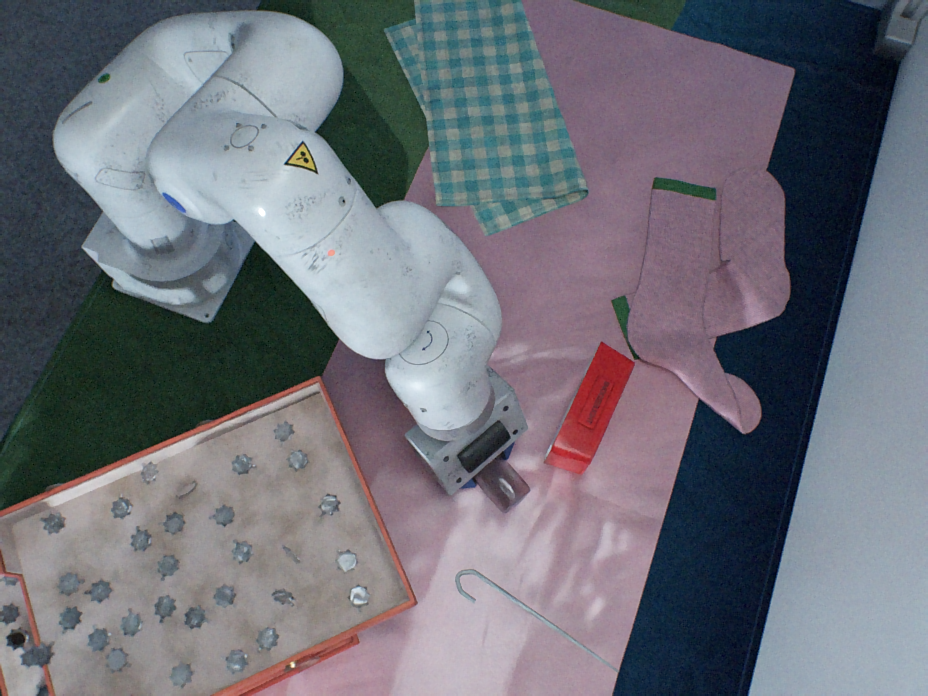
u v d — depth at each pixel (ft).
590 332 3.017
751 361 2.989
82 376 2.936
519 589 2.701
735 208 3.188
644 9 3.537
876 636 1.947
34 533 2.436
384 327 1.903
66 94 6.086
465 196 3.197
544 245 3.137
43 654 2.315
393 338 1.935
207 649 2.329
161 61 2.291
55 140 2.243
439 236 1.992
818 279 3.106
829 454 2.657
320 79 1.908
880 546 2.089
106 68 2.295
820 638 2.239
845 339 2.898
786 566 2.676
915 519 1.964
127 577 2.395
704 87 3.390
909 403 2.218
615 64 3.431
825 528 2.474
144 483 2.490
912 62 3.290
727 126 3.333
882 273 2.772
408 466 2.836
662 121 3.337
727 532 2.777
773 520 2.793
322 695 2.583
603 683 2.606
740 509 2.804
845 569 2.240
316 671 2.607
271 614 2.363
